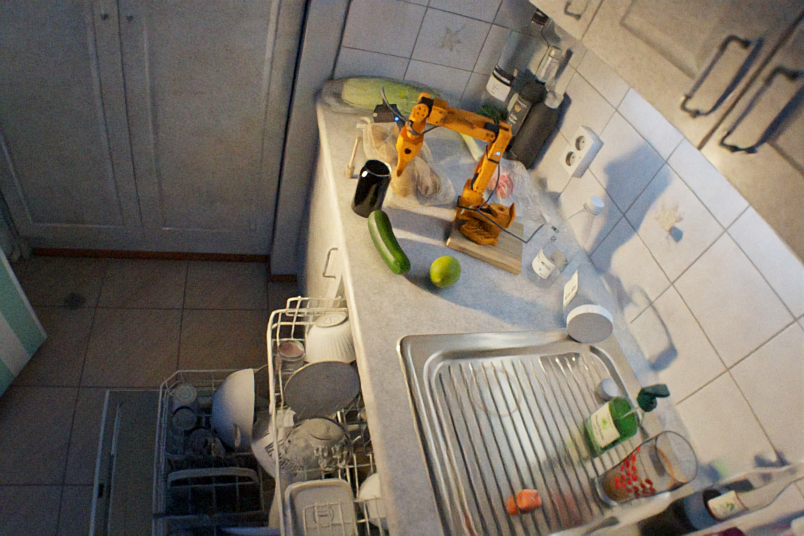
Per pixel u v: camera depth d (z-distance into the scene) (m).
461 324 0.817
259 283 1.846
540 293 0.937
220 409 1.009
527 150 1.226
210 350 1.579
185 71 1.178
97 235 1.548
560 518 0.617
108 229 1.541
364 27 1.139
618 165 0.990
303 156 1.433
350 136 1.139
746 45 0.403
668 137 0.856
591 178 1.075
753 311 0.680
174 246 1.750
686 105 0.486
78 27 0.997
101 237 1.561
